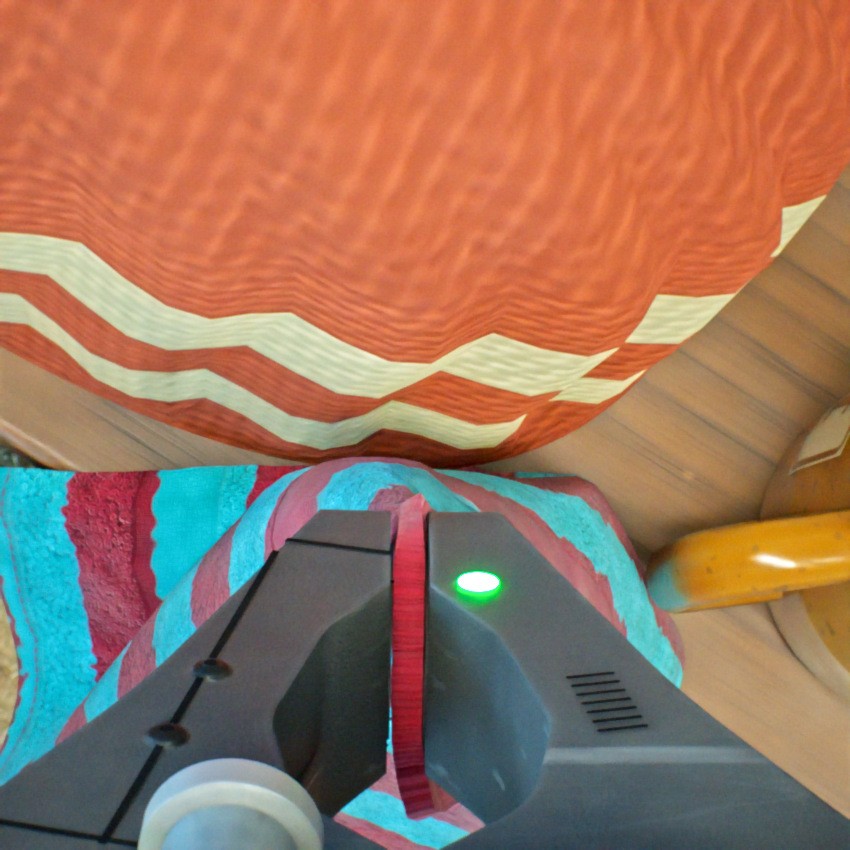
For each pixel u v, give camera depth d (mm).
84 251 375
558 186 327
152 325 388
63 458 473
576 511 411
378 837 372
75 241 373
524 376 396
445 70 316
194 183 329
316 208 329
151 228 339
